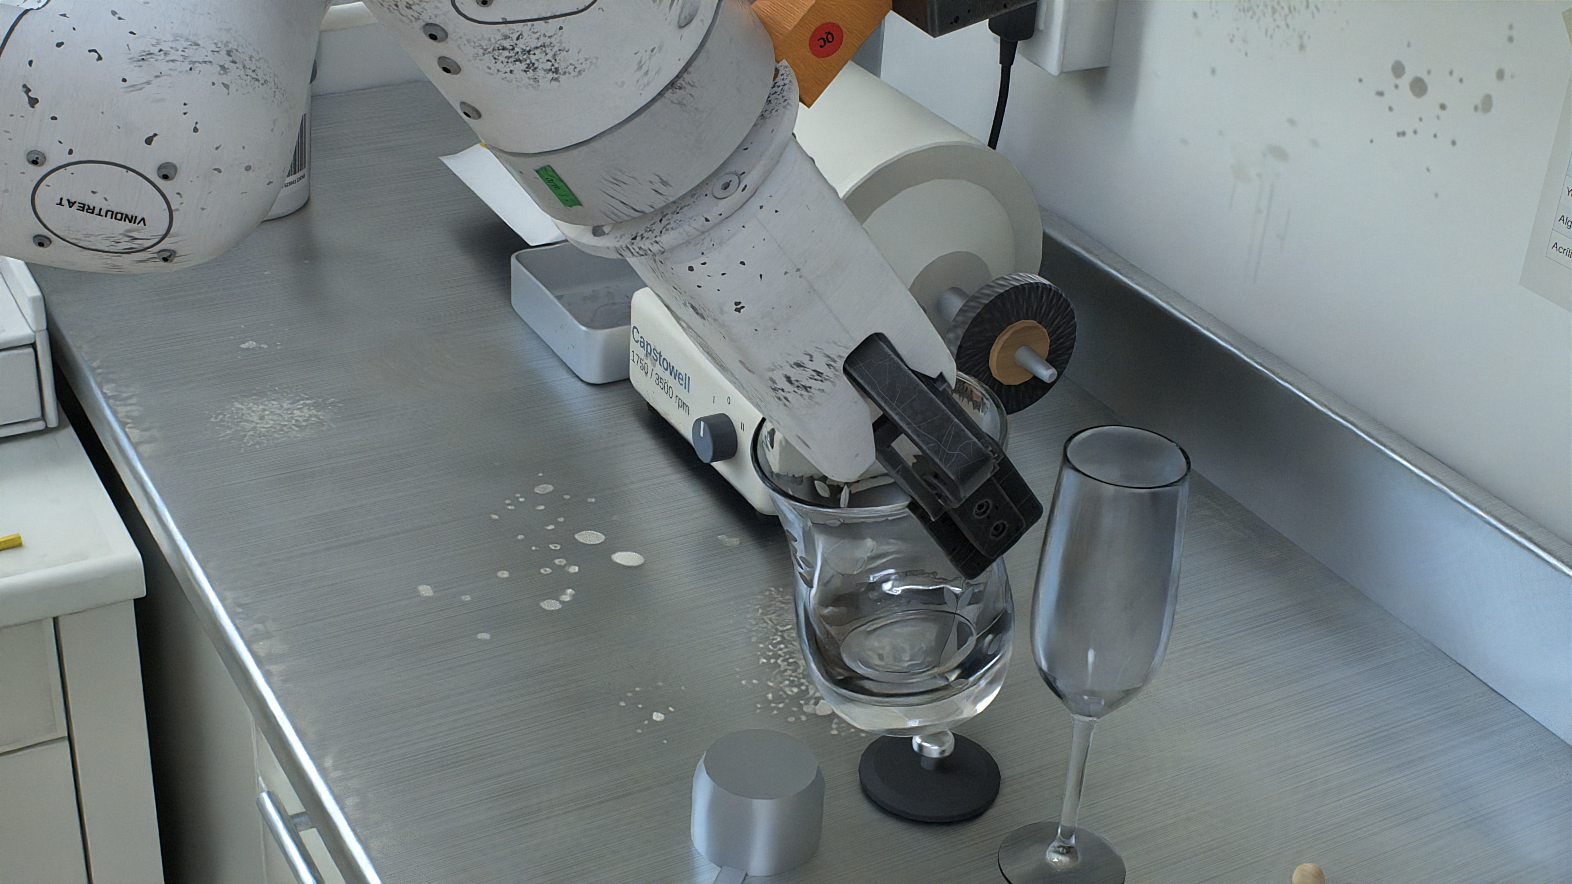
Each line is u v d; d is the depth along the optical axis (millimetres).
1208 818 1010
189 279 1451
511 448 1276
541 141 517
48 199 462
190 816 1487
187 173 462
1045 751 1048
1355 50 1160
